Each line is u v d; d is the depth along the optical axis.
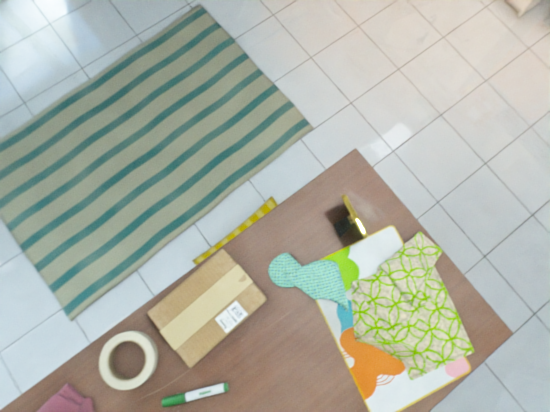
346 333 0.820
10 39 1.801
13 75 1.757
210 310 0.759
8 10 1.838
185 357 0.738
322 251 0.863
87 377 0.789
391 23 1.873
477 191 1.678
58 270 1.547
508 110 1.775
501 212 1.657
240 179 1.657
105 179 1.646
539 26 1.889
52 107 1.716
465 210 1.656
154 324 0.817
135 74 1.767
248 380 0.795
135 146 1.685
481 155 1.718
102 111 1.721
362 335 0.778
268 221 0.876
